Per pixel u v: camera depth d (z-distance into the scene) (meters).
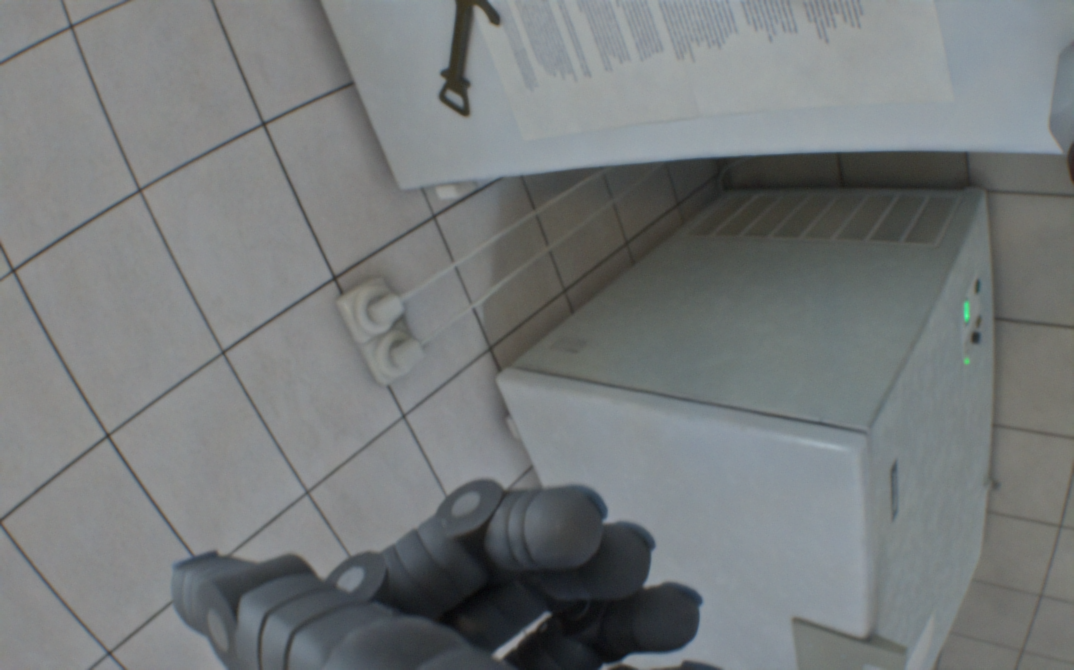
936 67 0.427
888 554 0.879
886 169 1.320
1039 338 1.243
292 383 0.972
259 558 0.958
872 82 0.473
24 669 0.703
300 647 0.115
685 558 1.075
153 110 0.776
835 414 0.780
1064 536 1.409
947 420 1.024
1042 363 1.264
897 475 0.847
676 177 1.514
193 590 0.148
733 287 1.145
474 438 1.213
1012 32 0.367
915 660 1.196
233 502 0.924
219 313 0.884
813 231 1.229
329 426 1.020
